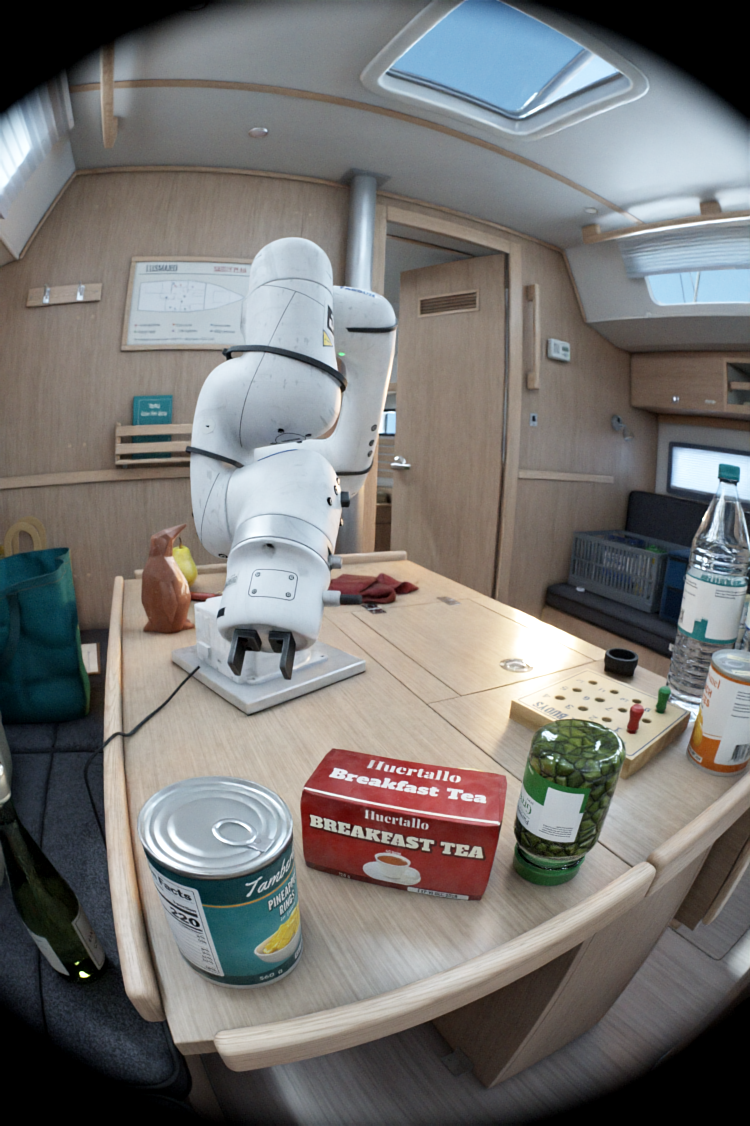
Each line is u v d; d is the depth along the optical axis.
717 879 0.550
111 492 1.490
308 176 1.484
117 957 0.439
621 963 0.529
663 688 0.541
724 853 0.550
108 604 1.554
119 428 1.401
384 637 0.856
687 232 1.400
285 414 0.407
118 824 0.350
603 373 2.241
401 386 2.407
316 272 0.420
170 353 1.474
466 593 1.121
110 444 1.457
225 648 0.635
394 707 0.625
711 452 2.175
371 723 0.586
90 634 1.464
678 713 0.538
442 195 1.616
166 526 1.591
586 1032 0.640
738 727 0.422
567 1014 0.515
